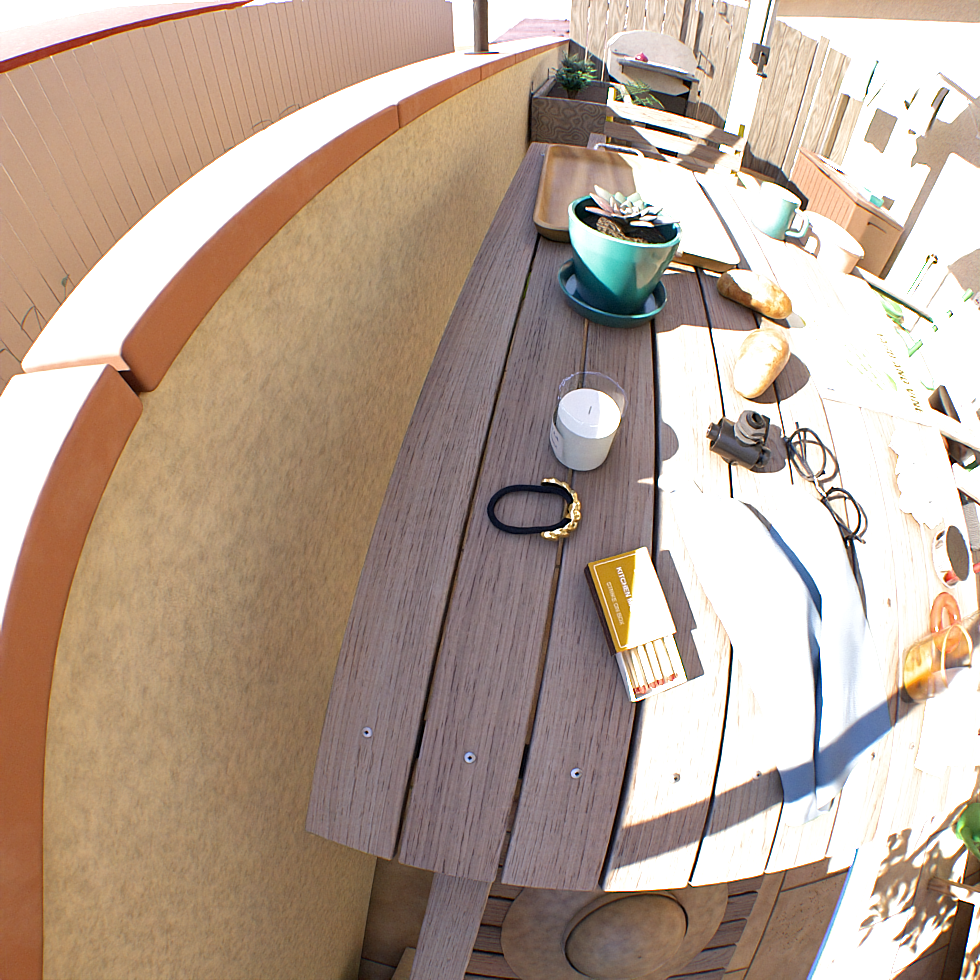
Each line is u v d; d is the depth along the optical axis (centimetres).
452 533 34.7
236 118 199.9
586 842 24.2
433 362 42.6
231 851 24.9
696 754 26.8
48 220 94.6
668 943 30.1
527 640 31.1
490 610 32.0
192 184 24.8
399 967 52.7
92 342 14.6
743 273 44.2
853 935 17.2
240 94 185.1
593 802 25.6
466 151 60.9
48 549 11.2
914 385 44.9
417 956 22.8
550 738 27.9
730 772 25.8
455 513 35.4
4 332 95.2
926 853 54.3
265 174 22.0
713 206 63.1
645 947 29.9
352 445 48.1
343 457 46.3
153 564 20.2
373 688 29.4
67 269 126.1
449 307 76.3
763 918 60.4
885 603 30.8
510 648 30.8
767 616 28.9
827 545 29.5
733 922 36.1
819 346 45.4
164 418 19.7
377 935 64.8
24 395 13.6
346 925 53.2
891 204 153.4
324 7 186.2
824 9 105.7
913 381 45.3
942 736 20.9
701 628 31.1
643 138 97.4
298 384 34.2
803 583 29.6
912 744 23.6
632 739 28.6
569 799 25.8
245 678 31.0
